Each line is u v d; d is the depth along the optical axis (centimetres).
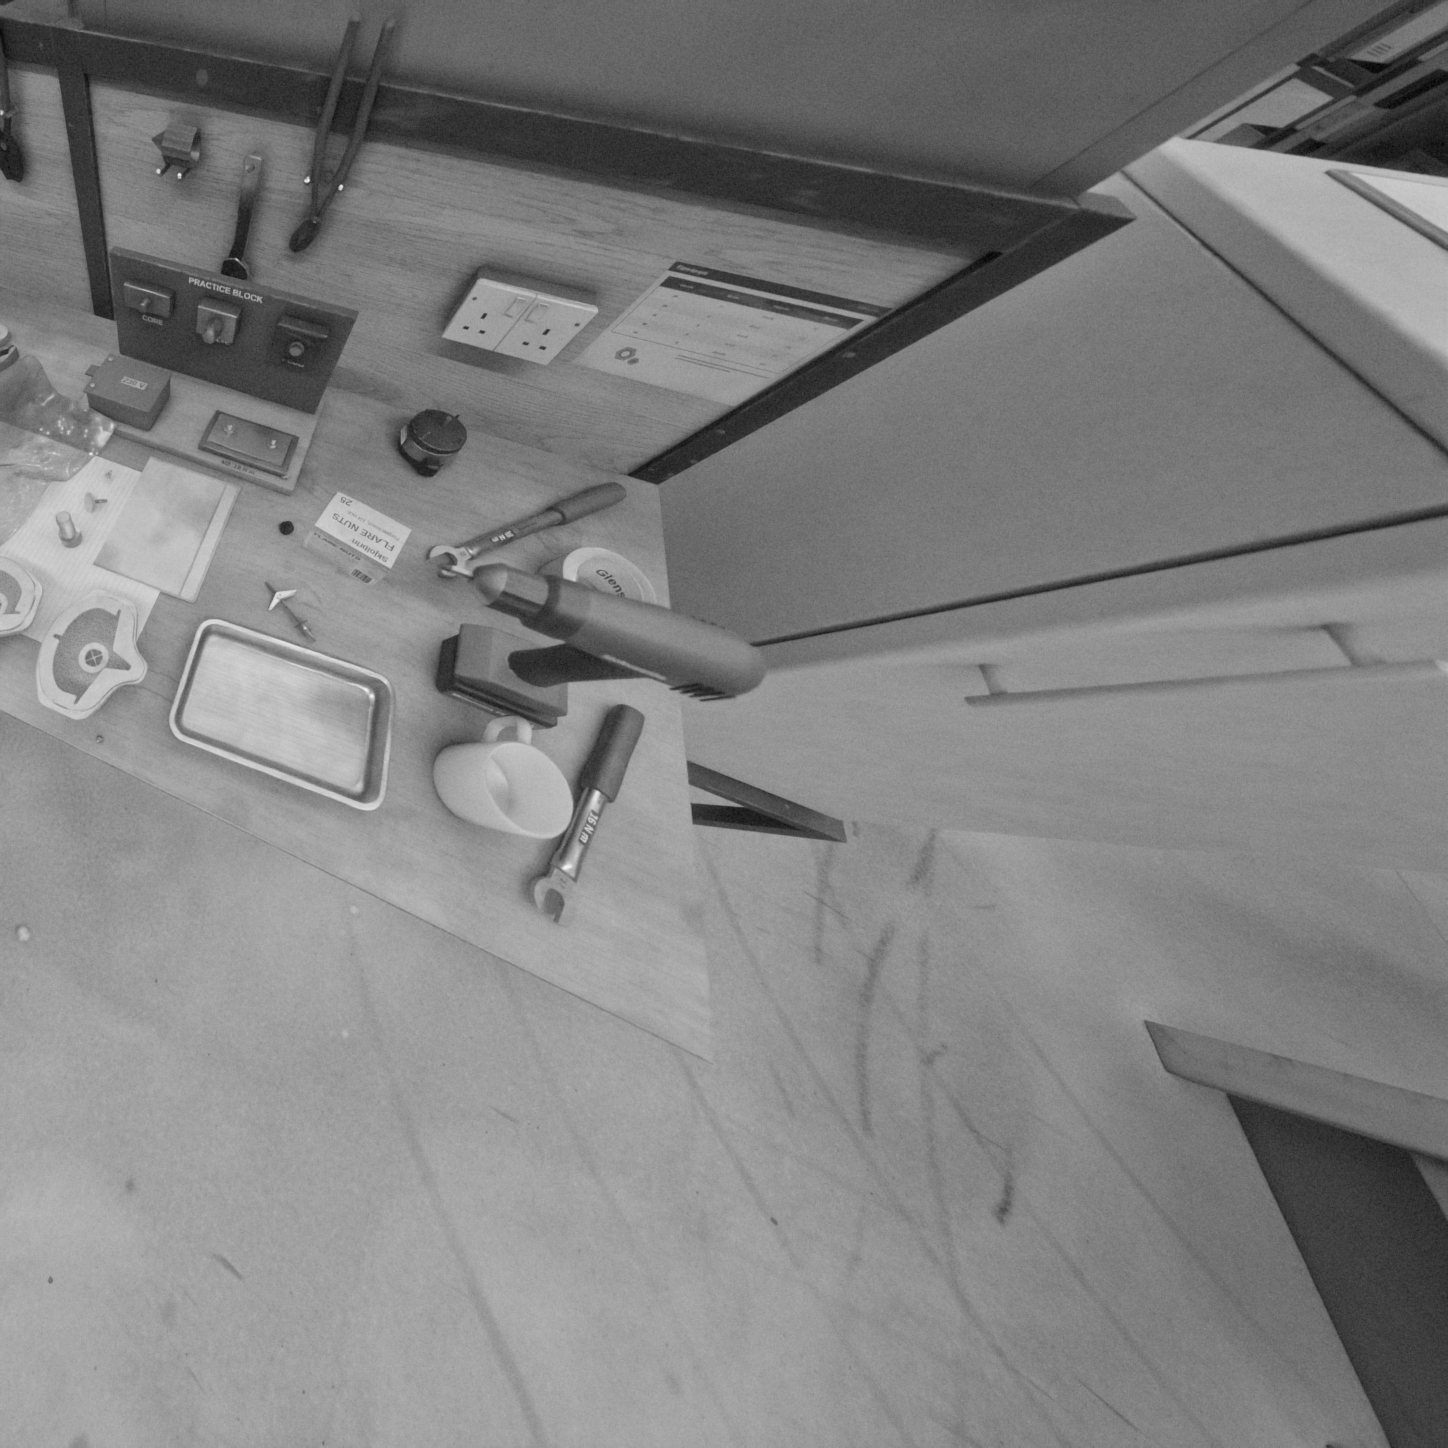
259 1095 99.8
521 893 45.9
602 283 56.2
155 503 67.1
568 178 49.8
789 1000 108.2
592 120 45.1
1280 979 111.2
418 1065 102.3
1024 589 44.7
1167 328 42.3
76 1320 85.7
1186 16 31.8
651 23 40.5
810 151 42.5
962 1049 104.6
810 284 49.1
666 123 44.7
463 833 48.3
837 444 64.1
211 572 62.2
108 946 111.3
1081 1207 93.8
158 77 56.0
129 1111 98.4
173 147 58.0
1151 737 46.8
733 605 69.1
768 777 85.1
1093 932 115.0
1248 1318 87.5
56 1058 102.1
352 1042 103.9
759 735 74.9
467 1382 83.1
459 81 47.9
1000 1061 103.8
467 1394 82.5
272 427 72.4
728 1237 91.3
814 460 66.1
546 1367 83.9
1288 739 41.5
